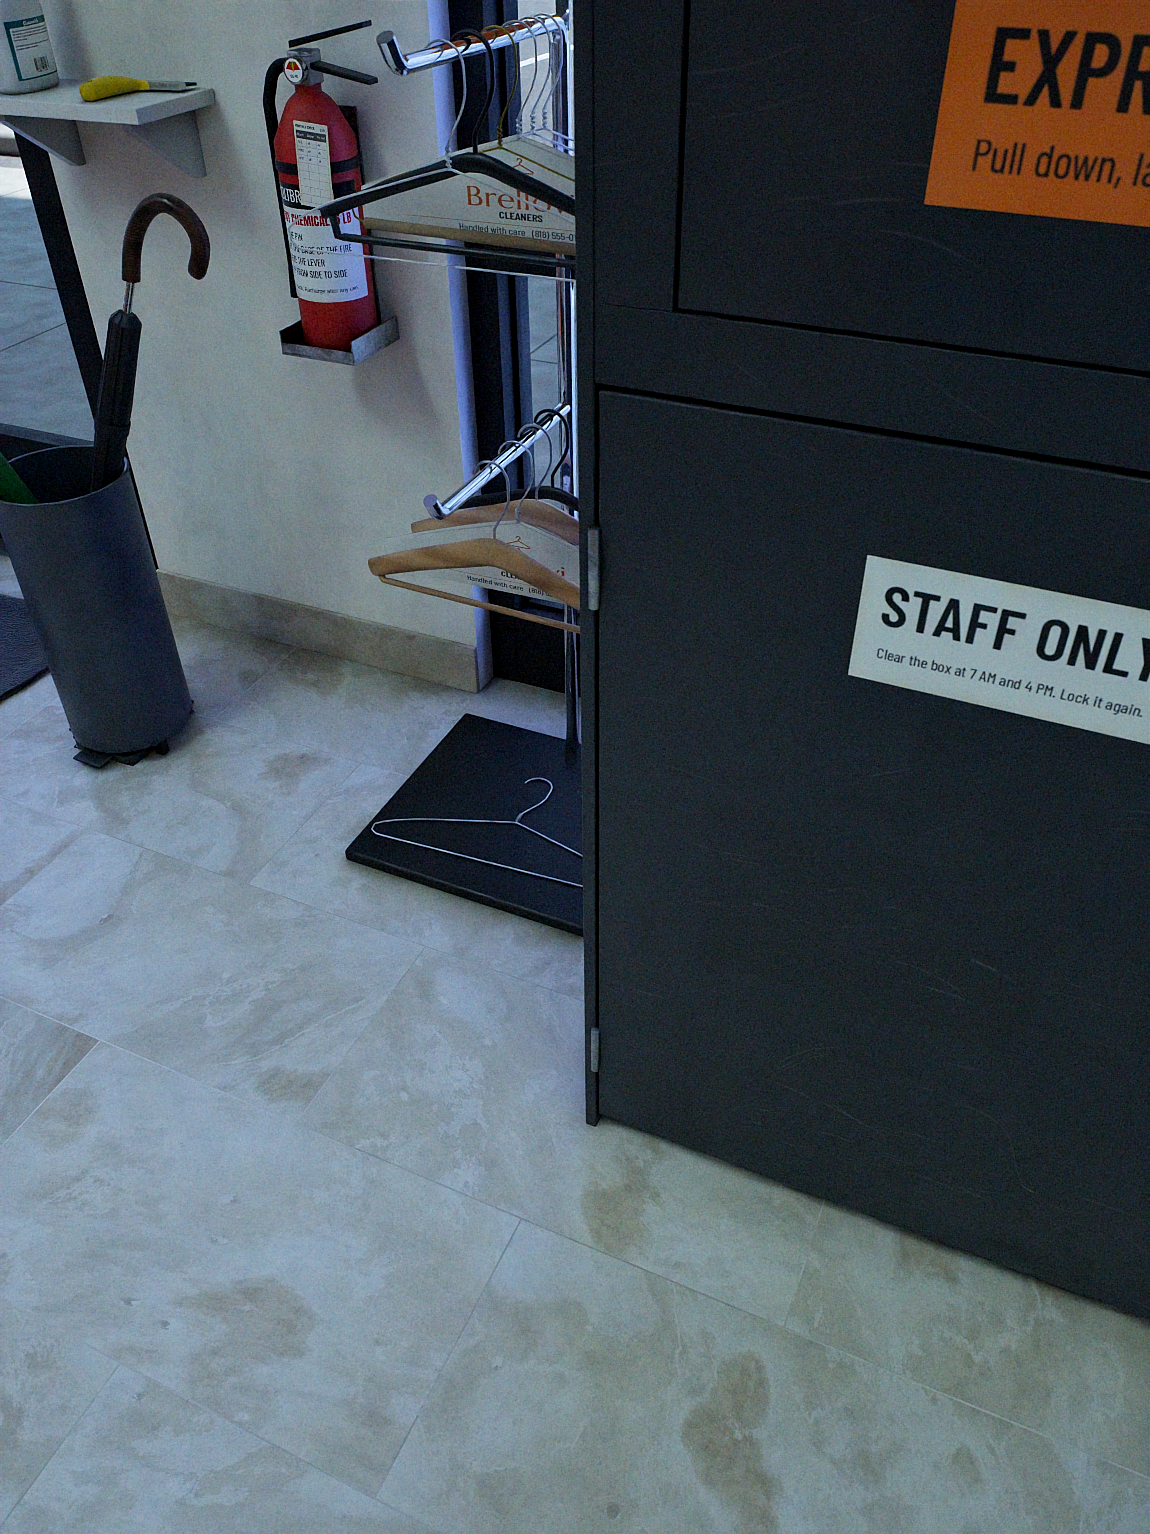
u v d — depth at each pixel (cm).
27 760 193.7
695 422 79.6
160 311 187.3
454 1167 134.2
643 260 74.4
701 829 102.0
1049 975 95.3
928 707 85.2
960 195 64.7
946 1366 116.1
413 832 175.6
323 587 208.9
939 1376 115.4
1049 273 65.2
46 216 195.4
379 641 209.5
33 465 176.3
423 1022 150.5
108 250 184.4
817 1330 119.1
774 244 70.5
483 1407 113.6
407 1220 129.1
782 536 81.9
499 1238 127.4
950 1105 109.7
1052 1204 112.0
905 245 67.5
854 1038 109.8
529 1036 148.6
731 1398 114.0
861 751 90.0
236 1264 125.3
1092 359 66.9
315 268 157.3
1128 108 59.1
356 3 145.4
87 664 179.1
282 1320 120.5
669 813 102.5
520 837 174.5
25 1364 117.1
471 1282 123.5
